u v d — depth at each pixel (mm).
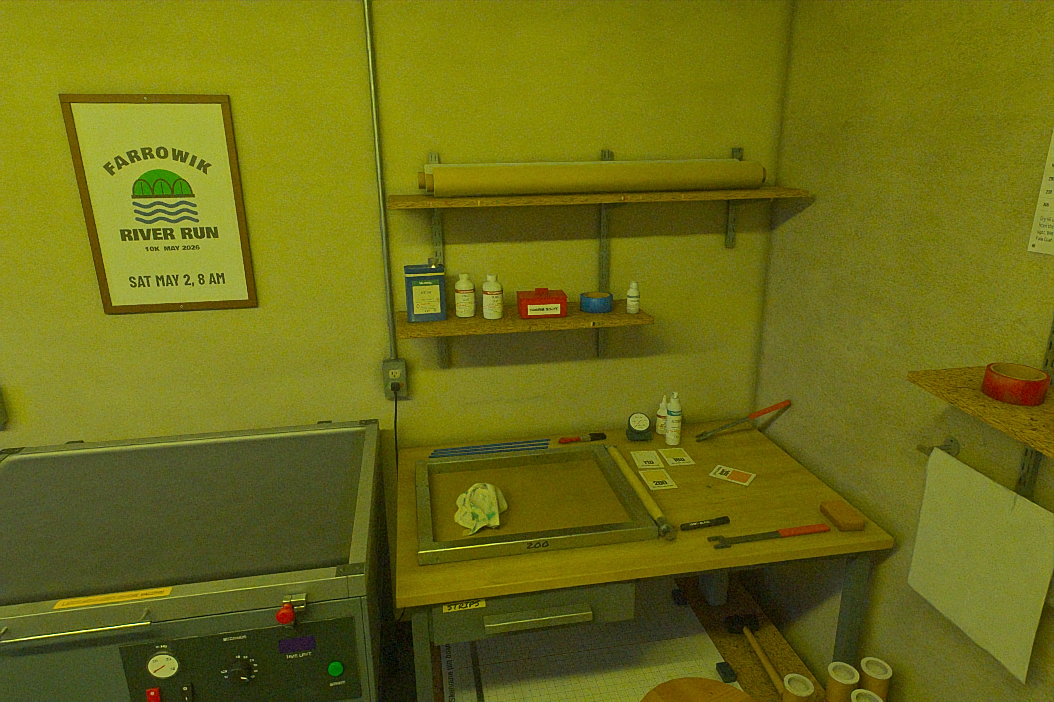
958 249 1517
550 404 2330
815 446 2108
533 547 1673
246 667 1353
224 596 1316
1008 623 1346
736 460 2153
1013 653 1337
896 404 1742
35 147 1842
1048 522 1246
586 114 2069
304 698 1411
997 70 1394
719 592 2376
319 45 1889
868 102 1776
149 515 1603
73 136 1836
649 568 1621
